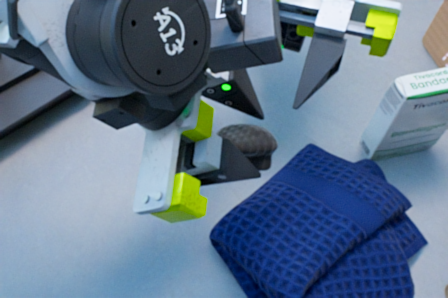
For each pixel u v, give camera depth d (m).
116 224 0.496
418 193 0.531
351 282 0.445
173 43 0.253
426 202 0.525
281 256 0.436
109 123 0.336
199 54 0.264
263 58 0.303
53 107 0.567
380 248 0.461
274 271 0.428
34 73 0.546
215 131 0.561
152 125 0.352
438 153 0.559
